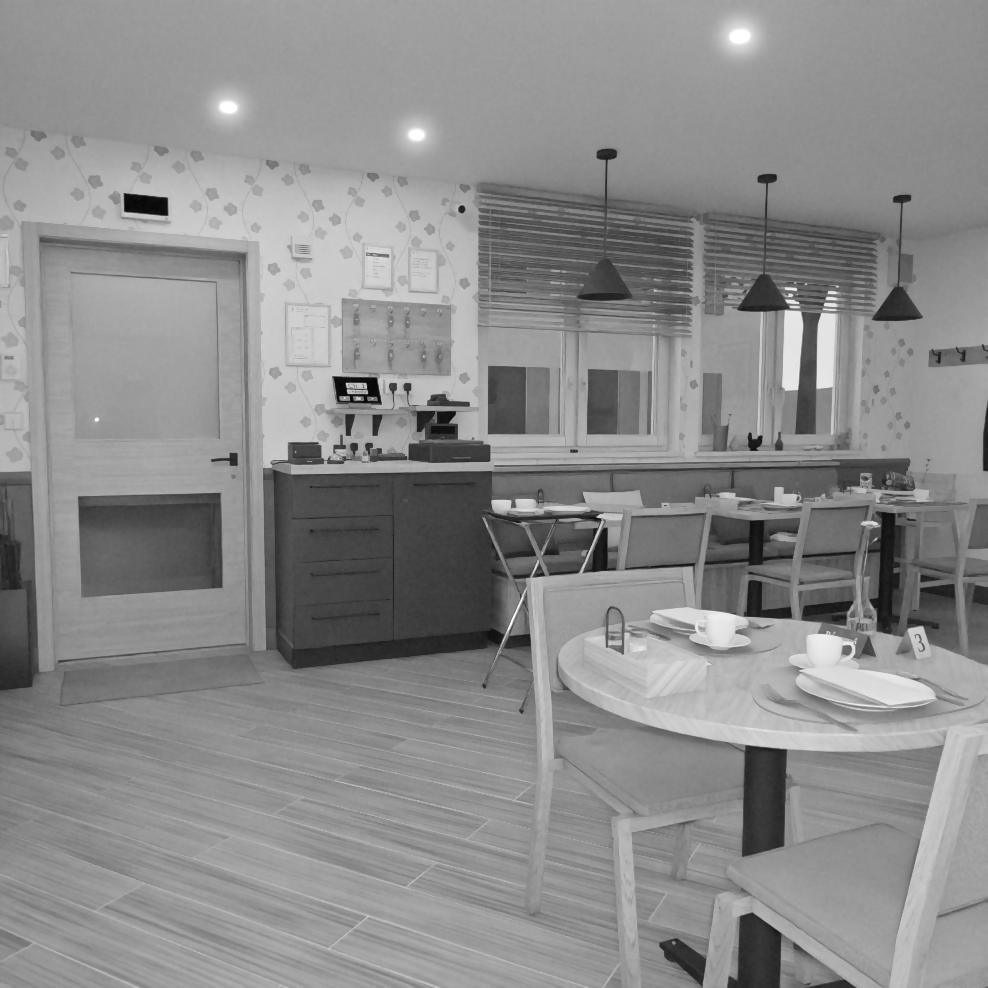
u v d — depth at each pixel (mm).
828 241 6055
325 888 2286
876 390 6343
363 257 4737
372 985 1892
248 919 2142
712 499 4713
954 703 1416
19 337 4112
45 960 1974
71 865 2398
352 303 4722
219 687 4008
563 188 5018
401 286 4844
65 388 4350
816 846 1552
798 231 5885
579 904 2216
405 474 4437
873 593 5758
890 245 6291
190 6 2849
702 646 1778
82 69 3362
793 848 1556
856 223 5846
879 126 3954
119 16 2921
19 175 4061
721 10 2857
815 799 2846
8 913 2162
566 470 5271
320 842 2537
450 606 4593
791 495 4811
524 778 3003
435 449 4488
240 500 4735
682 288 5530
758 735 1308
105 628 4509
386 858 2445
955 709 1390
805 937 1371
